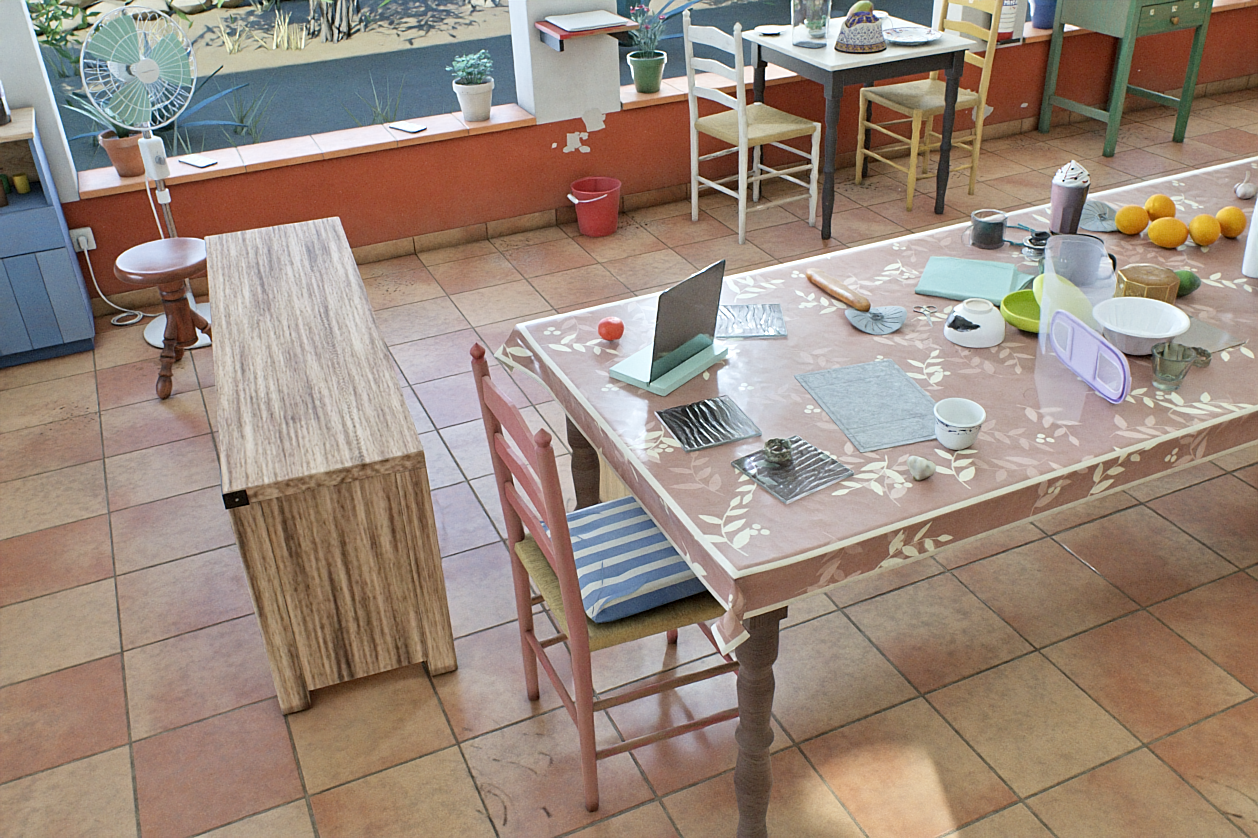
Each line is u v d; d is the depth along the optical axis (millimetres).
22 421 3747
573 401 2256
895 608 2780
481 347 2096
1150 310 2320
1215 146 5646
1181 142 5720
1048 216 2921
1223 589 2792
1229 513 3056
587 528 2296
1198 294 2503
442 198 4802
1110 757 2355
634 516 2316
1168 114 6129
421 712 2543
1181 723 2427
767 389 2217
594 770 2232
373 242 4765
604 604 2094
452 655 2625
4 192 3881
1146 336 2191
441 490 3301
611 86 4886
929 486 1907
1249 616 2705
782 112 4887
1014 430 2052
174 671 2689
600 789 2336
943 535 1881
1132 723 2433
